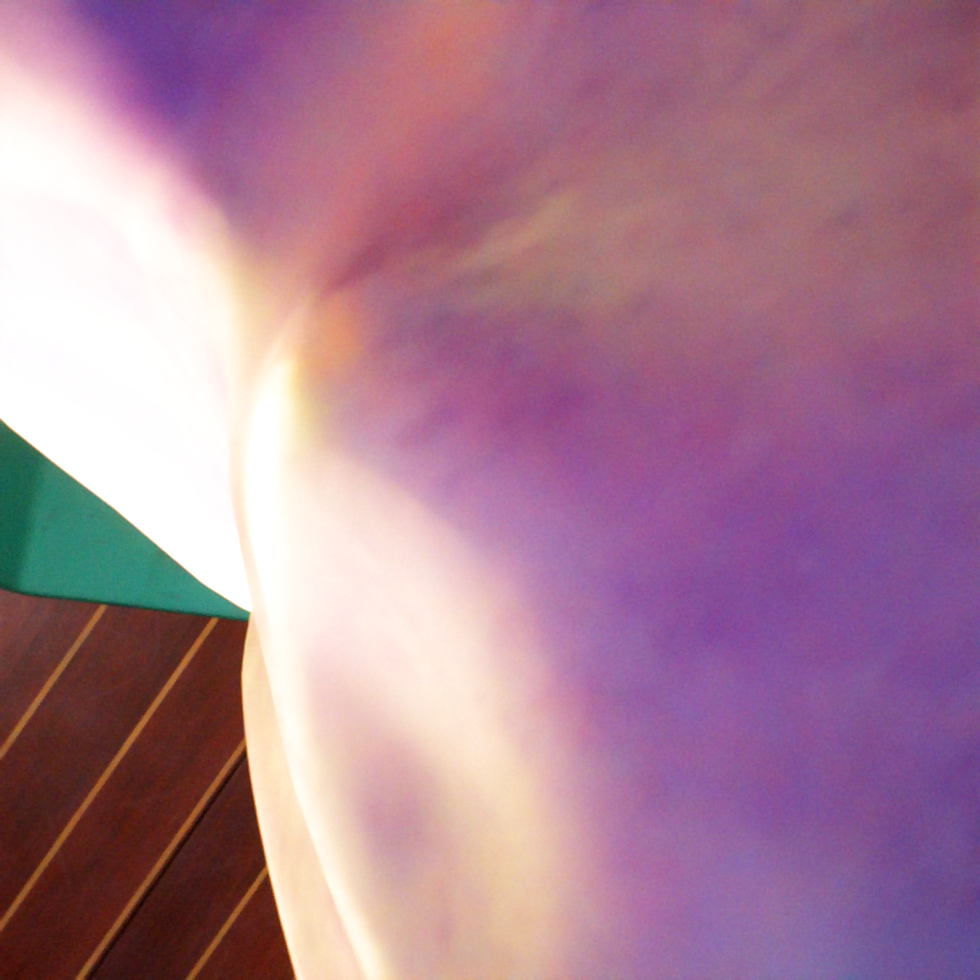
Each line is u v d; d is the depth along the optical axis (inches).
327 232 4.27
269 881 57.88
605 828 3.03
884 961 2.76
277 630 3.82
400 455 3.45
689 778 2.96
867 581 2.94
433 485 3.39
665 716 3.02
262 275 4.43
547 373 3.38
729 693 2.98
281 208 4.49
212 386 5.15
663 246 3.46
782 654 2.96
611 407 3.27
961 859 2.77
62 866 55.77
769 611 2.99
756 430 3.12
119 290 5.36
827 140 3.43
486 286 3.58
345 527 3.56
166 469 5.89
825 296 3.21
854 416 3.05
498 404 3.39
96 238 5.15
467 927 3.30
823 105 3.49
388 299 3.68
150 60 4.82
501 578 3.26
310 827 3.74
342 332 3.70
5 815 54.90
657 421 3.21
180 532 6.04
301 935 4.22
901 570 2.93
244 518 3.93
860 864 2.81
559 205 3.67
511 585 3.24
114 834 56.03
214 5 4.79
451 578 3.35
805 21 3.64
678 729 3.00
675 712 3.01
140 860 56.46
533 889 3.15
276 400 3.76
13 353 5.95
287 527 3.71
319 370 3.68
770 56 3.64
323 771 3.70
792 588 2.99
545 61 4.00
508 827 3.24
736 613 3.01
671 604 3.07
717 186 3.50
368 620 3.57
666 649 3.05
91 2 4.87
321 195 4.38
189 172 4.74
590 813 3.06
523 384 3.39
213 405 5.31
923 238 3.19
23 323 5.83
